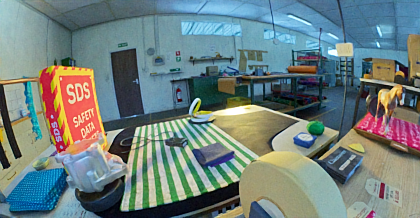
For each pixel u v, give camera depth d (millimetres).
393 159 148
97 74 3385
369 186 132
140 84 3953
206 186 283
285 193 69
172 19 3816
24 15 764
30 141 952
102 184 214
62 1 1351
